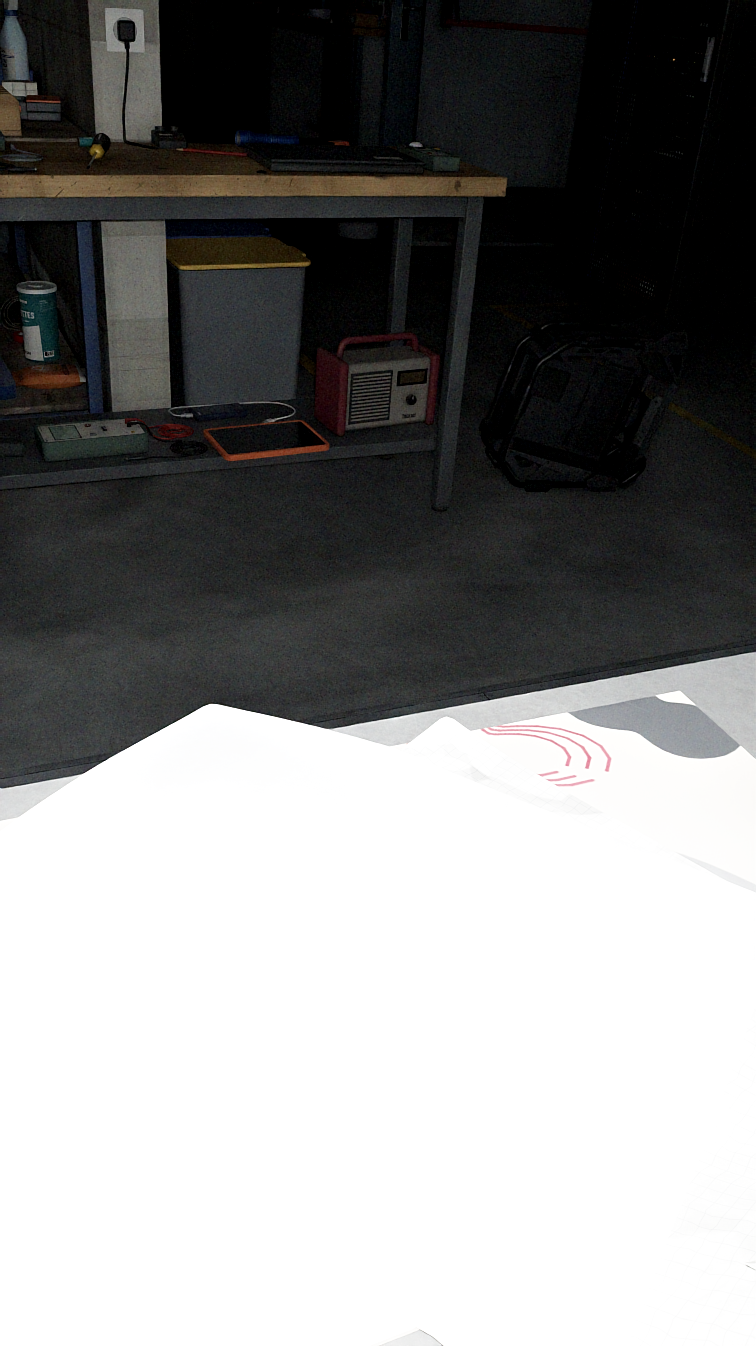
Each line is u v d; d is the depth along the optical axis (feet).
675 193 12.343
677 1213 0.990
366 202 7.546
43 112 8.623
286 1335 0.908
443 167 7.655
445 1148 1.061
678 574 8.457
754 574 8.548
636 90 12.673
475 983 1.239
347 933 1.291
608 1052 1.169
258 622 7.418
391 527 8.826
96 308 8.718
